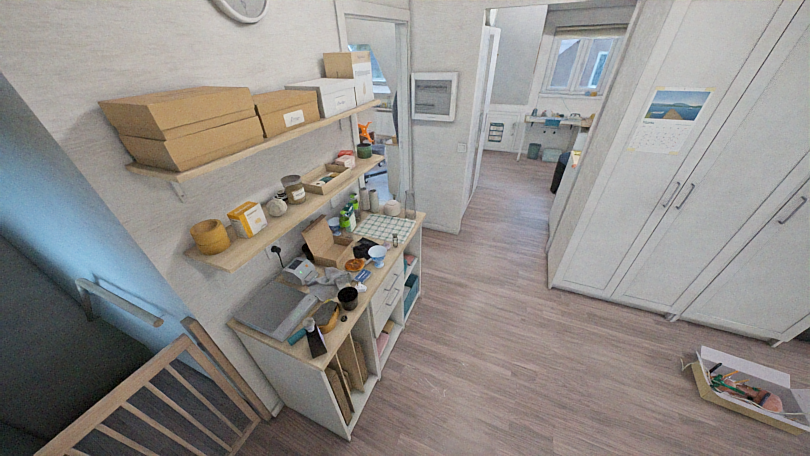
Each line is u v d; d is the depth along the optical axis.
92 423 0.867
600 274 2.162
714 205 1.621
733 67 1.297
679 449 1.487
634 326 2.121
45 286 2.446
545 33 4.250
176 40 0.833
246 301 1.293
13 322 2.322
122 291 1.403
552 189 3.974
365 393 1.701
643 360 1.898
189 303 1.044
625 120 1.564
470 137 2.583
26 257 2.312
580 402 1.692
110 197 0.771
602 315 2.213
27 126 0.682
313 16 1.298
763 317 1.853
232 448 1.461
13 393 2.407
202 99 0.727
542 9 3.301
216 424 1.652
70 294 2.564
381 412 1.679
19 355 2.392
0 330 2.267
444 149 2.687
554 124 4.401
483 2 1.953
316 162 1.538
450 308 2.316
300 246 1.566
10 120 0.706
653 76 1.418
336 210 1.823
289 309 1.205
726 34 1.251
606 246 2.019
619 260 2.038
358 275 1.397
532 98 4.793
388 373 1.876
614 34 3.980
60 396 2.694
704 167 1.538
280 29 1.152
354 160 1.595
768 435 1.527
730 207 1.596
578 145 4.485
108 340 2.952
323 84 1.172
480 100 2.782
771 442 1.500
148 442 1.586
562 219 2.532
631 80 1.571
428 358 1.956
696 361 1.821
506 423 1.612
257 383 1.480
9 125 0.730
